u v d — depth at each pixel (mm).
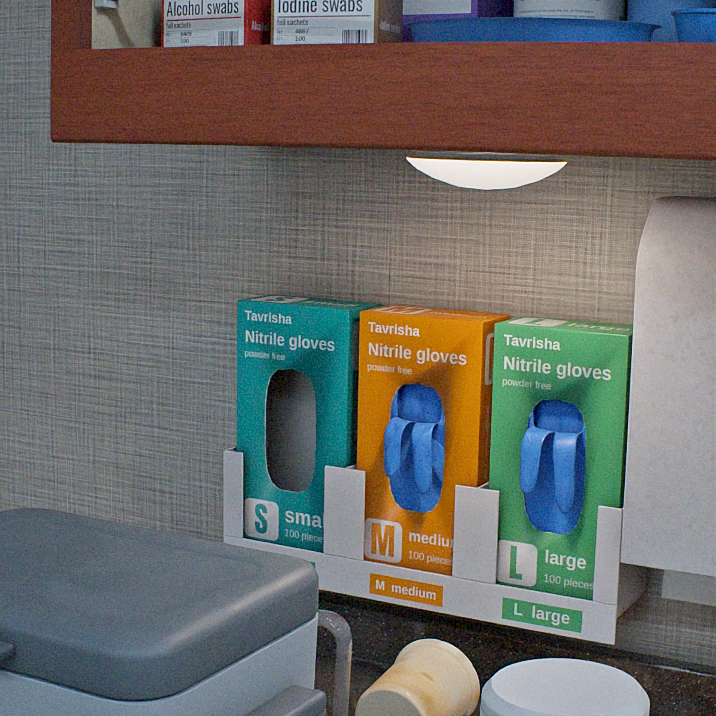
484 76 928
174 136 1055
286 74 1001
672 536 1116
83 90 1092
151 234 1468
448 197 1298
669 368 1100
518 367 1207
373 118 972
